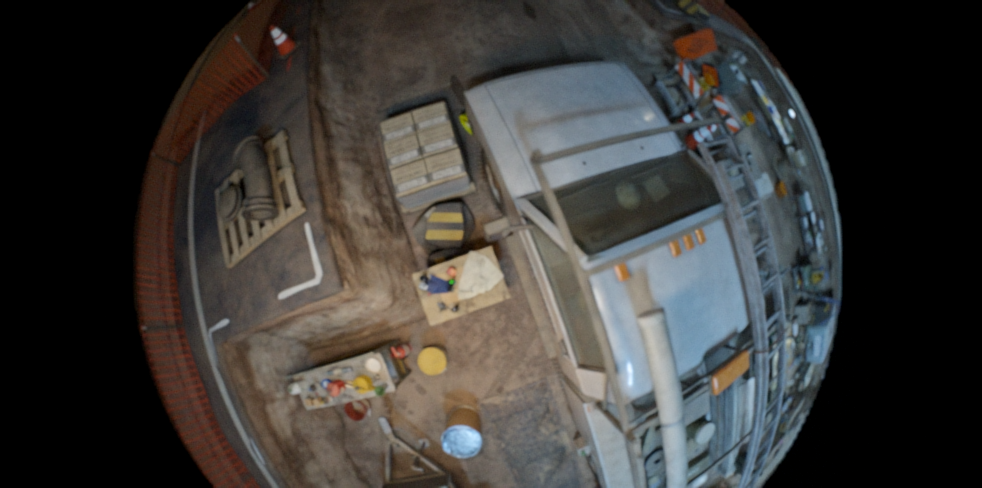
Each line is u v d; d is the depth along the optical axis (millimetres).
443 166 3398
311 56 3059
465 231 3841
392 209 3882
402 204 3972
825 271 2662
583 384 2428
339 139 3387
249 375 2890
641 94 2725
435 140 3425
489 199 3977
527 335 3841
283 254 2573
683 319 1906
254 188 2170
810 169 3238
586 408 2369
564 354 2601
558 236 2182
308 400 2853
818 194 3190
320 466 3213
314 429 3395
